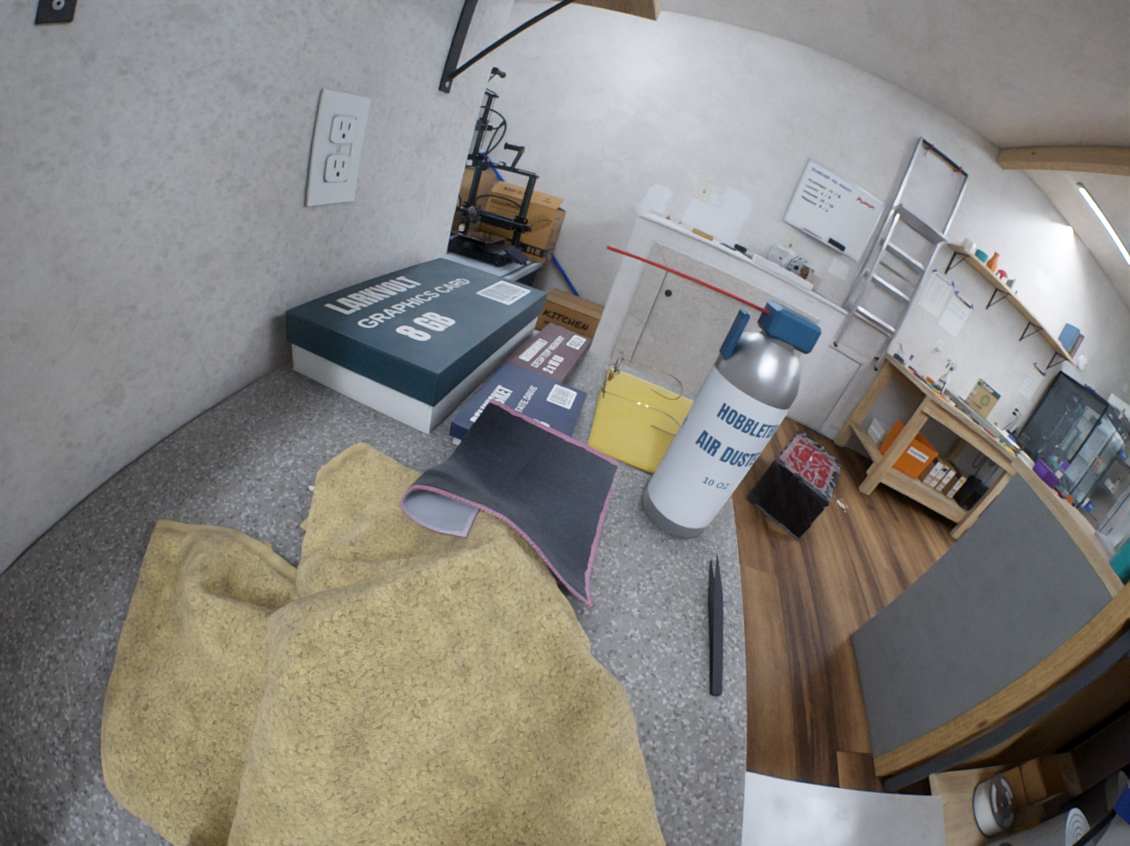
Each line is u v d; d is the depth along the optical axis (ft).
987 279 5.717
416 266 1.610
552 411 1.246
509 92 6.776
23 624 0.242
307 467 0.862
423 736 0.379
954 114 4.273
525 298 1.636
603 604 0.835
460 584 0.479
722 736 0.628
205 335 0.818
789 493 5.154
